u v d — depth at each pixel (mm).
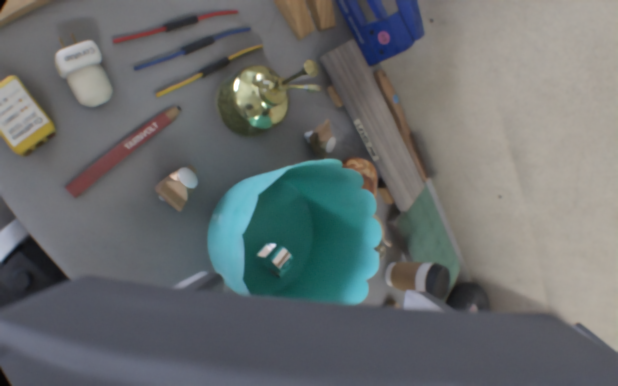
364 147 560
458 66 564
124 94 321
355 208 407
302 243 461
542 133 534
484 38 504
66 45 285
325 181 408
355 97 504
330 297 385
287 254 381
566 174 545
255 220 411
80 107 294
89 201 297
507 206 674
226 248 309
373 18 611
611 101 426
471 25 505
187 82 359
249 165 414
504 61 506
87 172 291
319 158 491
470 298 684
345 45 499
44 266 651
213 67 377
